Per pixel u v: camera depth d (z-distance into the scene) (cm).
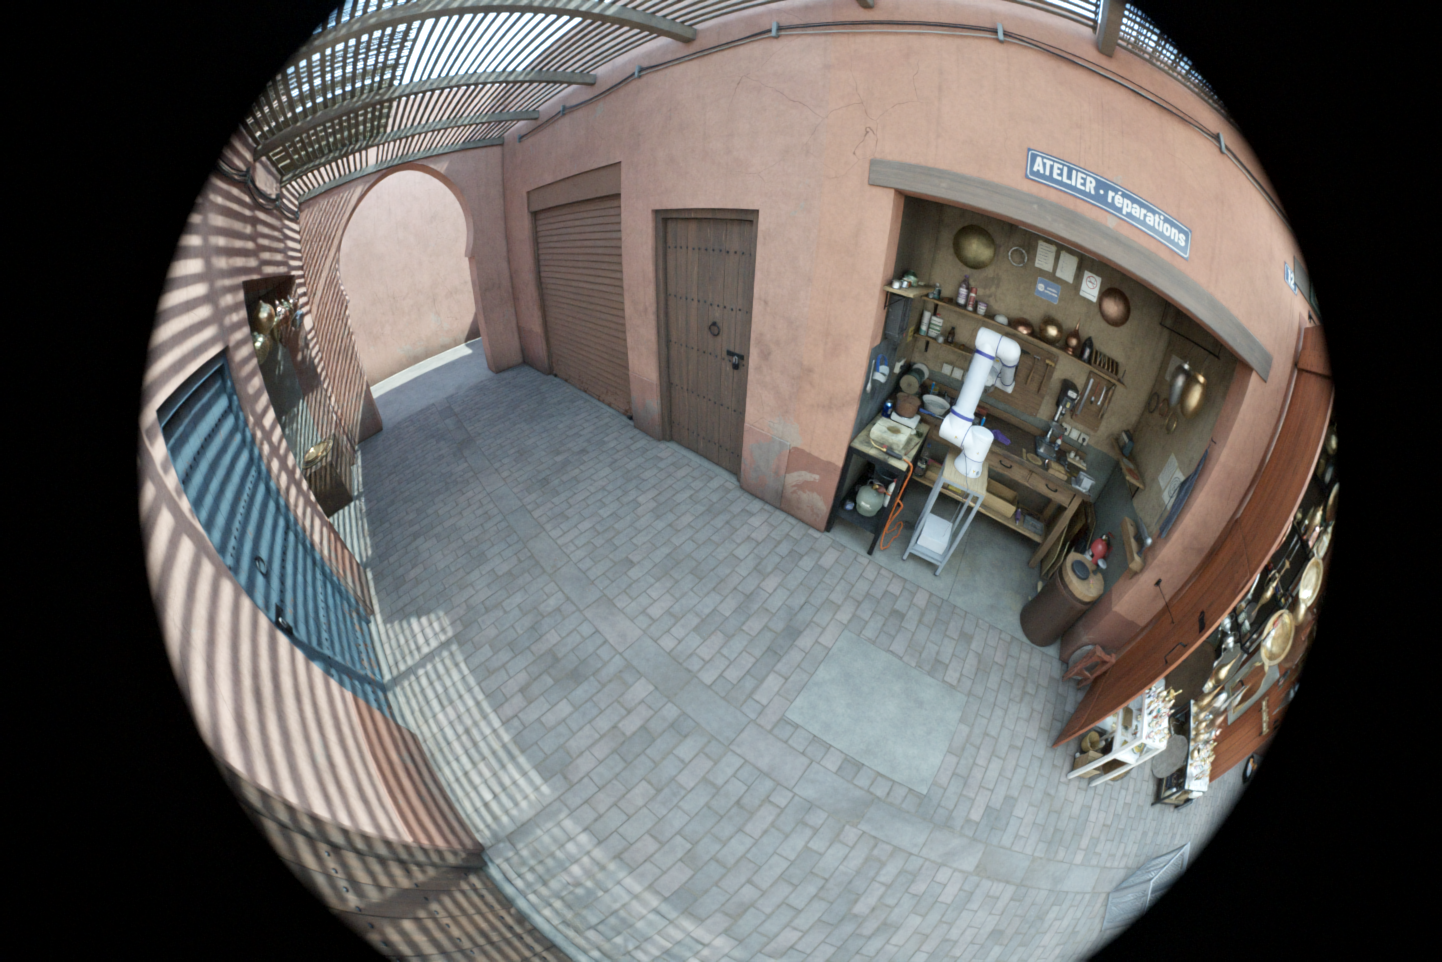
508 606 206.1
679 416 341.7
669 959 54.9
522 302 445.1
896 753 148.2
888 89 109.5
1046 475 210.5
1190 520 90.3
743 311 243.9
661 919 75.3
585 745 146.6
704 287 254.8
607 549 254.1
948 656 193.4
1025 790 111.5
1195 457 93.1
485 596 208.5
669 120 186.9
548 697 164.2
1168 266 64.7
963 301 241.9
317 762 31.9
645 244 257.6
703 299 260.7
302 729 35.3
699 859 105.3
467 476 303.3
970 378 196.0
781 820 123.3
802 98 136.1
